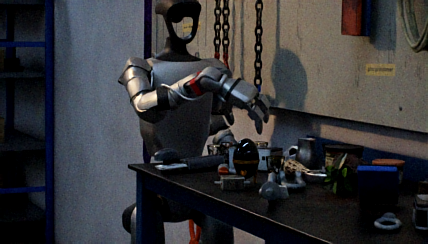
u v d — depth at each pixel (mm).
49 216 5452
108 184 4580
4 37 6475
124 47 4329
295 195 2191
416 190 2274
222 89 2576
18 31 6115
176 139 2834
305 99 2808
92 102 4770
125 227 2848
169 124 2818
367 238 1749
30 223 5963
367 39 2512
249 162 2310
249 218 2062
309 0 2772
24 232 5782
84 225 4945
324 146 2484
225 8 3138
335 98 2660
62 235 5320
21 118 6099
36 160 5787
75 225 5090
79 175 5000
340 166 2238
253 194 2198
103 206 4657
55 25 5337
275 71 2967
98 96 4682
